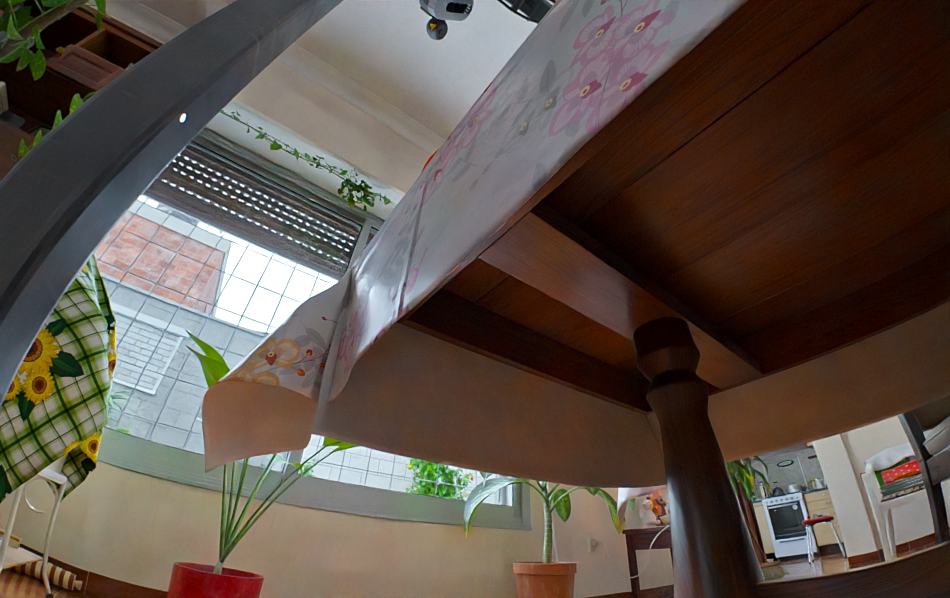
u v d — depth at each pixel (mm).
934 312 577
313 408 579
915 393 563
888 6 278
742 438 801
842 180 455
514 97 313
